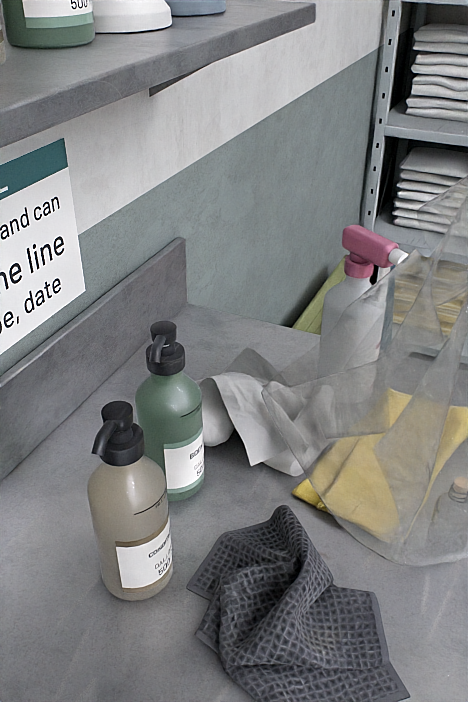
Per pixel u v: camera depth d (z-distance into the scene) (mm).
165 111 948
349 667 579
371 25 1825
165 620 629
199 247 1160
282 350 1010
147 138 922
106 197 866
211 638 604
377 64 1987
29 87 410
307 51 1415
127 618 630
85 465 802
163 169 982
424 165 2197
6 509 742
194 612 636
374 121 2124
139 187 934
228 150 1173
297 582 600
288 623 576
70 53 504
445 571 676
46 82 421
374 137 2077
